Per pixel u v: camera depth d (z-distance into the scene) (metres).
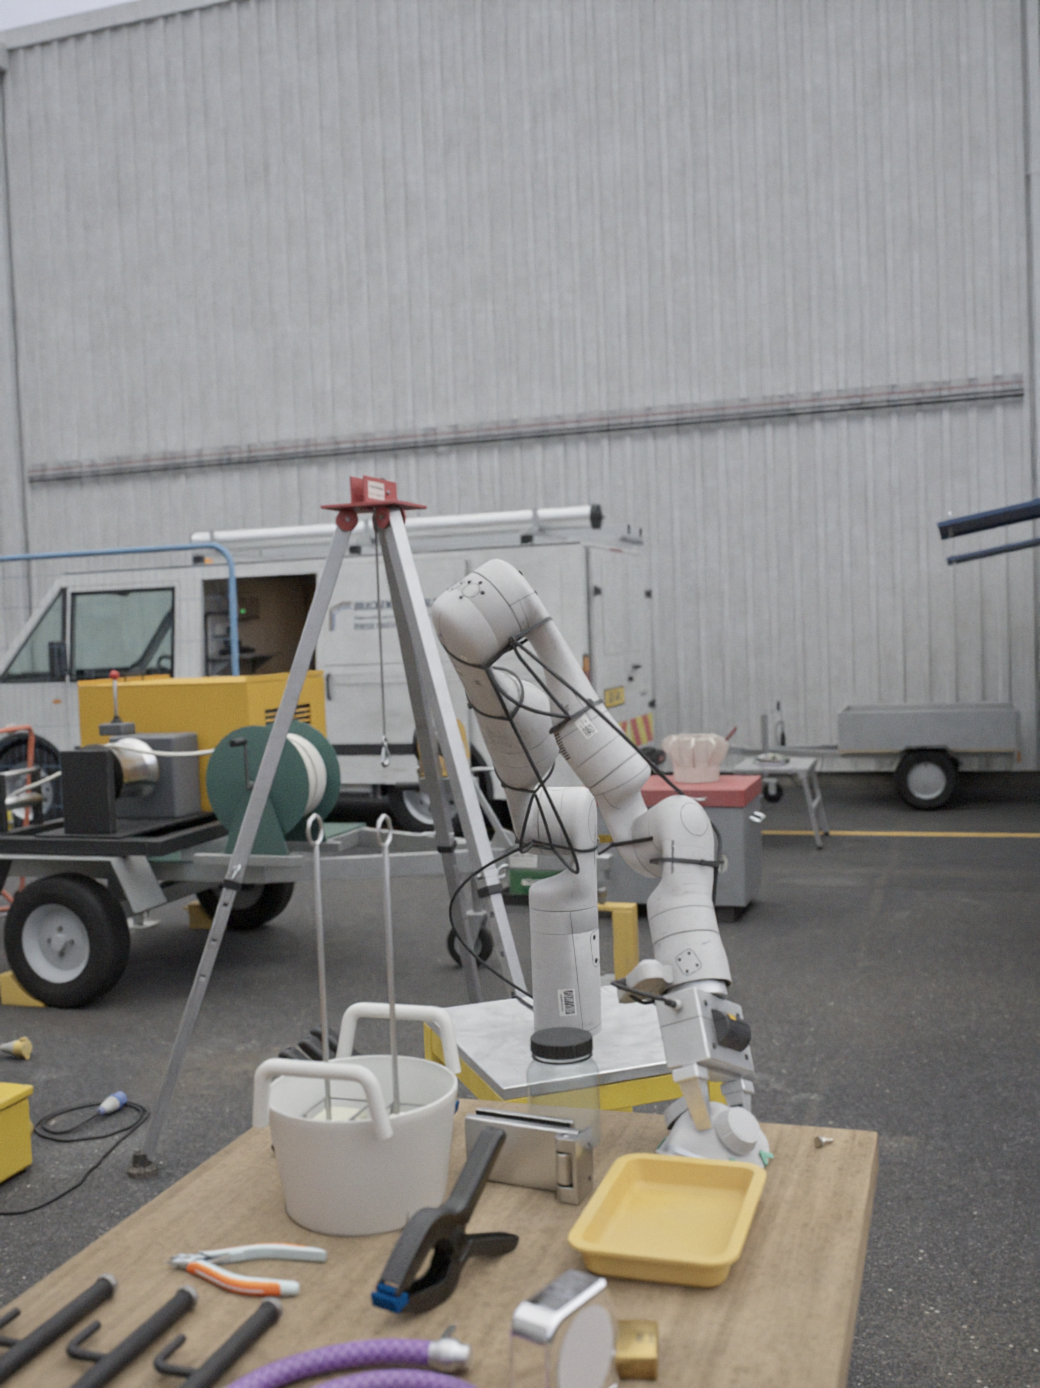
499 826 5.252
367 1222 1.158
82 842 5.115
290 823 5.029
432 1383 0.903
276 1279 1.090
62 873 5.221
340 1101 1.303
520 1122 1.255
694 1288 1.048
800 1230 1.141
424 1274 1.051
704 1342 0.968
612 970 5.429
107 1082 4.271
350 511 3.536
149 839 5.051
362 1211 1.155
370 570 8.987
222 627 9.836
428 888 7.332
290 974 5.565
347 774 9.050
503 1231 1.141
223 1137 3.760
